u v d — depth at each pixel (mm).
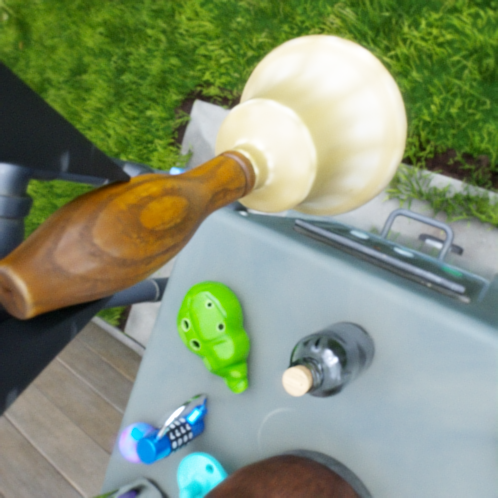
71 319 102
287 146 157
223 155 149
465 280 495
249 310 377
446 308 306
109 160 99
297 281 354
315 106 165
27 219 1731
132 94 1435
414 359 310
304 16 1129
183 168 1319
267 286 368
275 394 366
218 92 1256
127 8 1403
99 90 1476
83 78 1553
